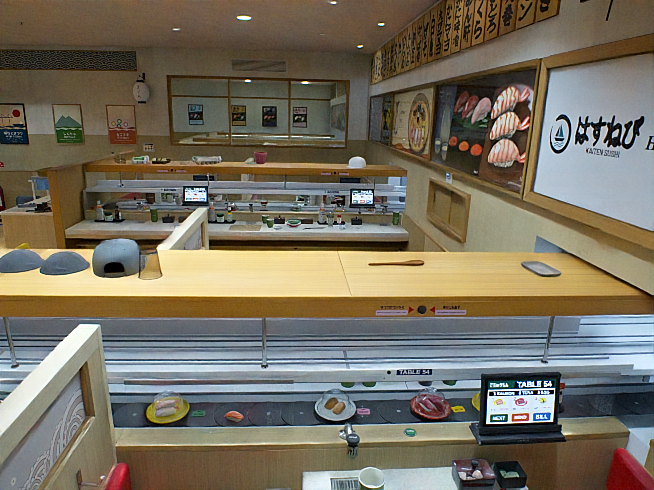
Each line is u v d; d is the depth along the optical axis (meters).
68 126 7.152
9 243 4.376
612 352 1.664
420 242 4.177
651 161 1.459
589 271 1.761
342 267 1.735
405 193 5.045
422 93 4.152
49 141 7.198
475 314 1.503
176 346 1.605
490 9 2.680
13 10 4.382
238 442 1.463
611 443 1.558
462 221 3.273
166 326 1.706
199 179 5.498
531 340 1.746
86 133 7.205
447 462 1.529
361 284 1.560
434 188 3.869
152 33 5.697
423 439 1.501
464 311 1.496
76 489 1.168
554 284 1.609
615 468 1.524
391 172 4.959
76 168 4.593
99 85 7.021
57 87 6.984
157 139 7.306
